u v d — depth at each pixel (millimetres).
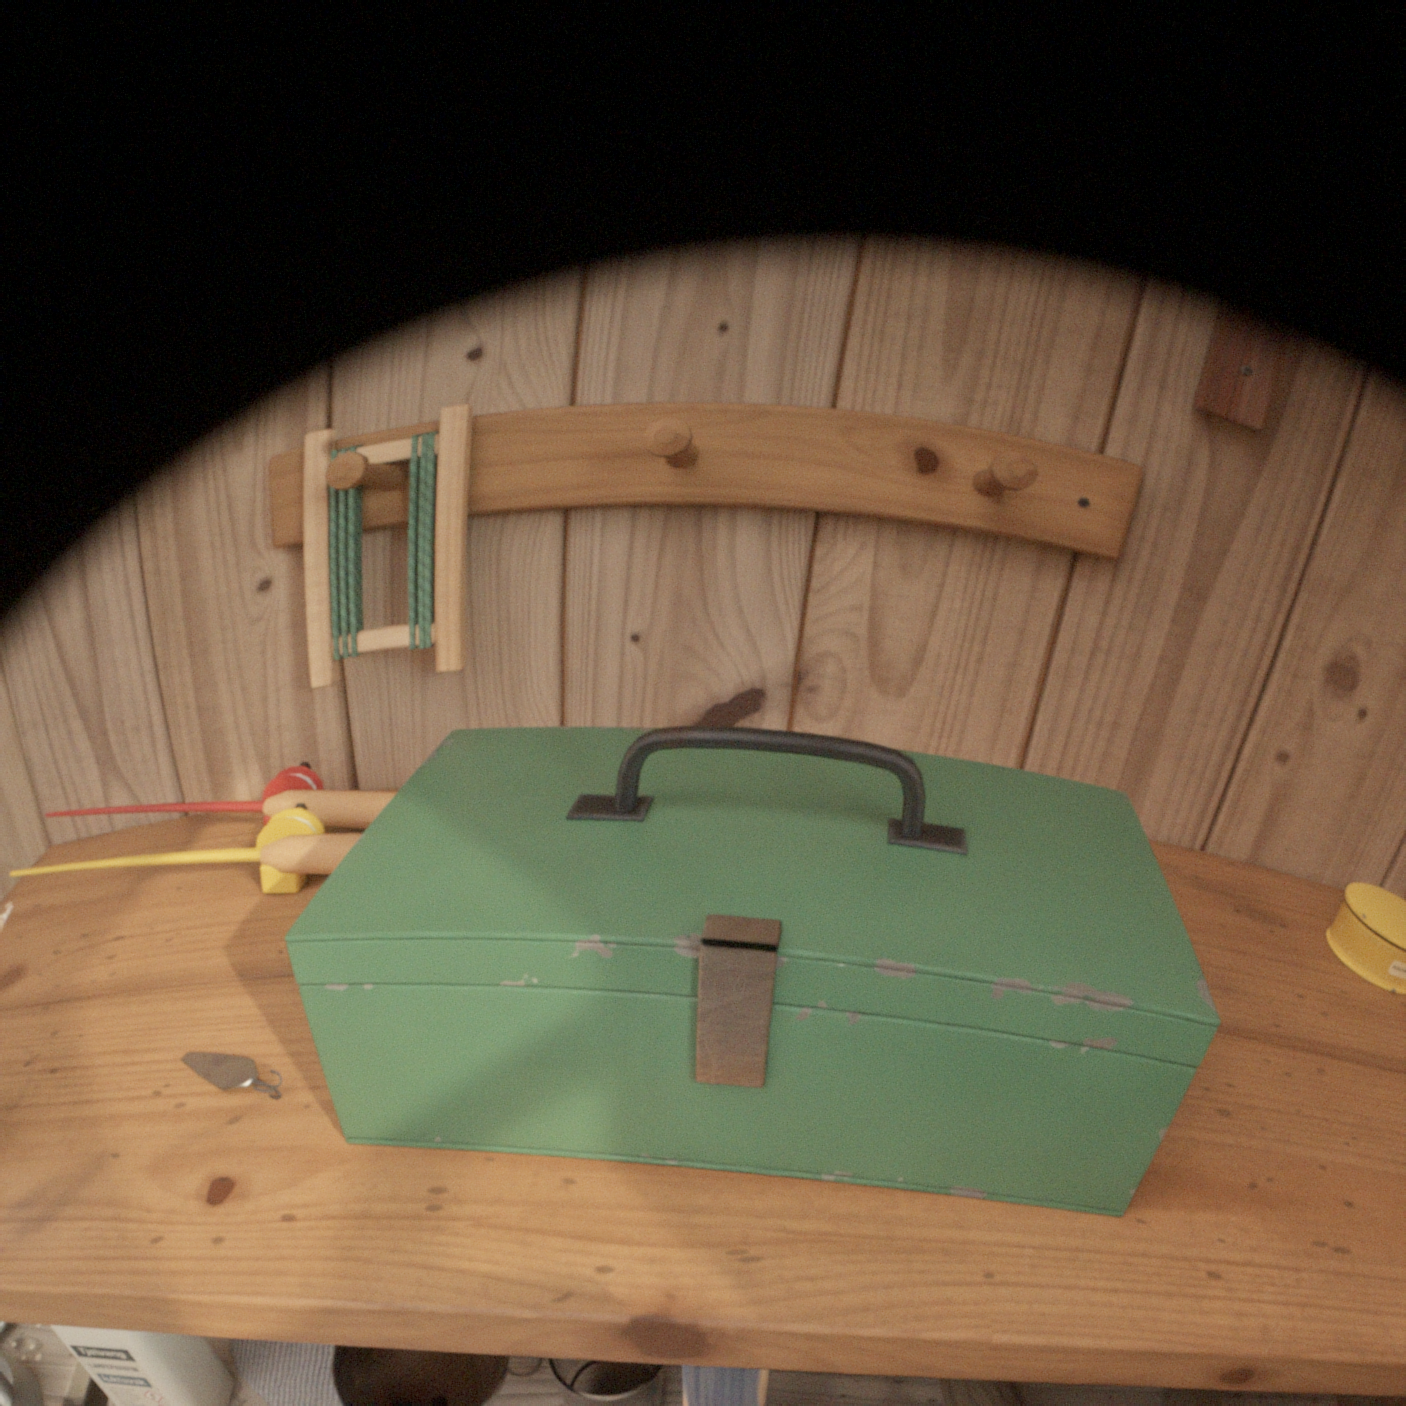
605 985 308
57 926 447
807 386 337
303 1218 349
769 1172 384
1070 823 375
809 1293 359
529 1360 758
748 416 342
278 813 445
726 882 315
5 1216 329
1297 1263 400
